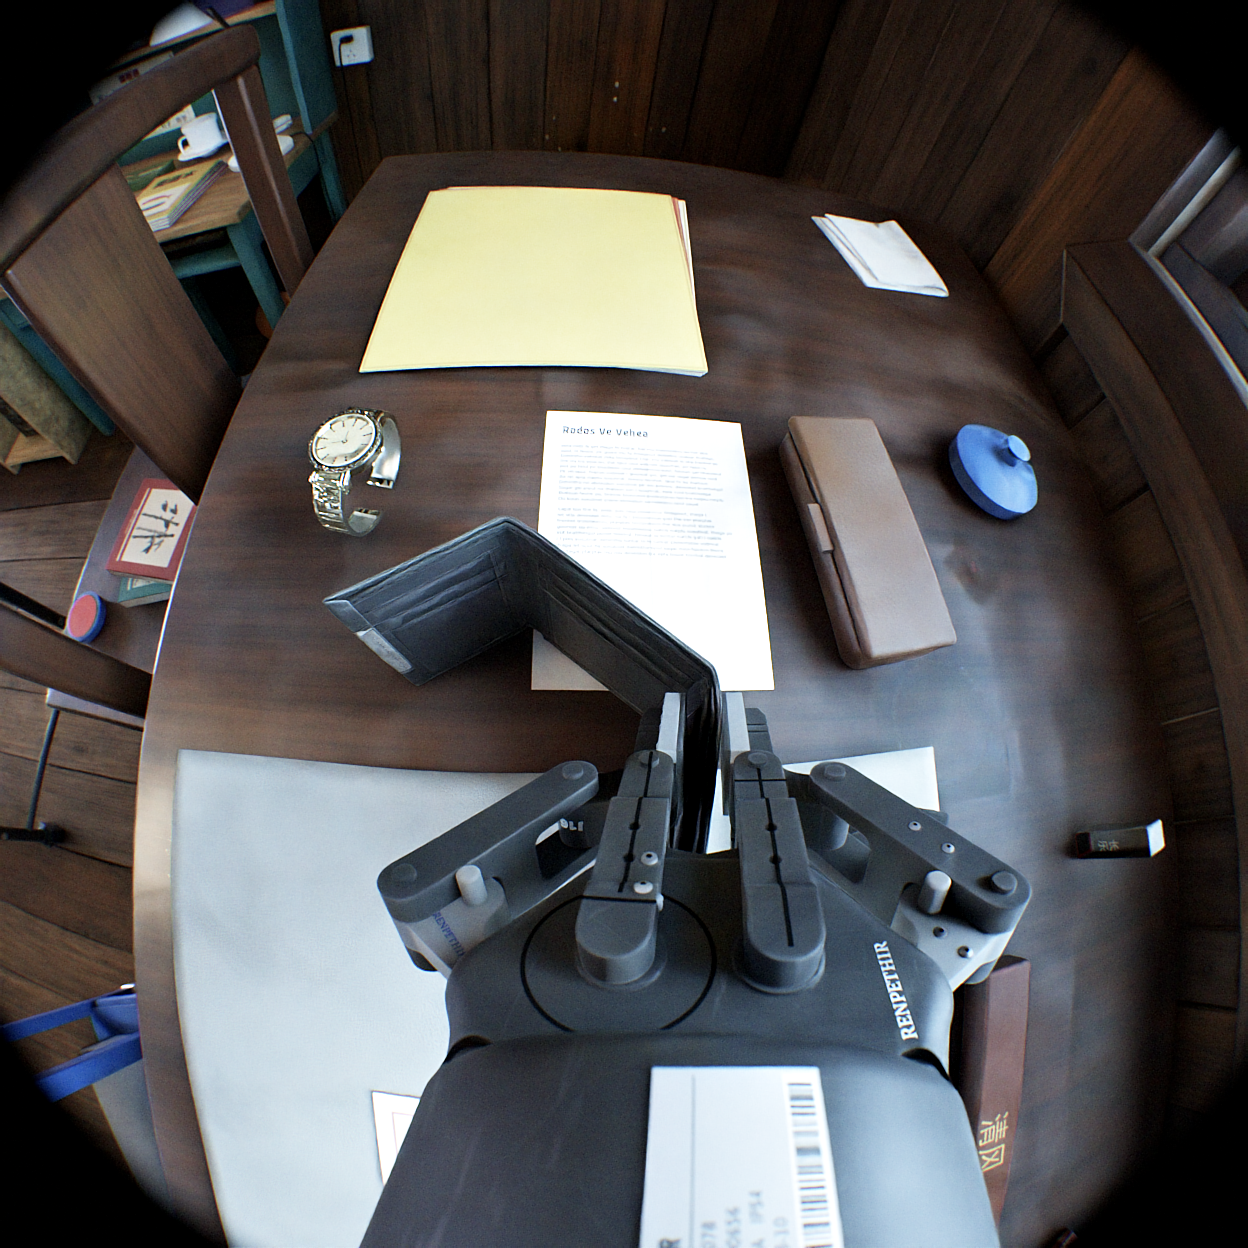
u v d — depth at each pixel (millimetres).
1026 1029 200
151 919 186
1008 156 418
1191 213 237
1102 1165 173
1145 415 322
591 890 81
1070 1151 181
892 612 265
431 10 653
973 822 263
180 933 186
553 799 117
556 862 122
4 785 736
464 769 243
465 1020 64
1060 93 306
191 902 193
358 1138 164
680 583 291
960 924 80
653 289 372
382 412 246
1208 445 261
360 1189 151
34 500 1001
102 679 250
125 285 217
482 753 247
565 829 126
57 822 751
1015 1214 163
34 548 955
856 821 106
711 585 293
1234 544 249
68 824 758
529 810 113
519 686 261
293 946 197
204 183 654
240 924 195
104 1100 368
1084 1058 209
